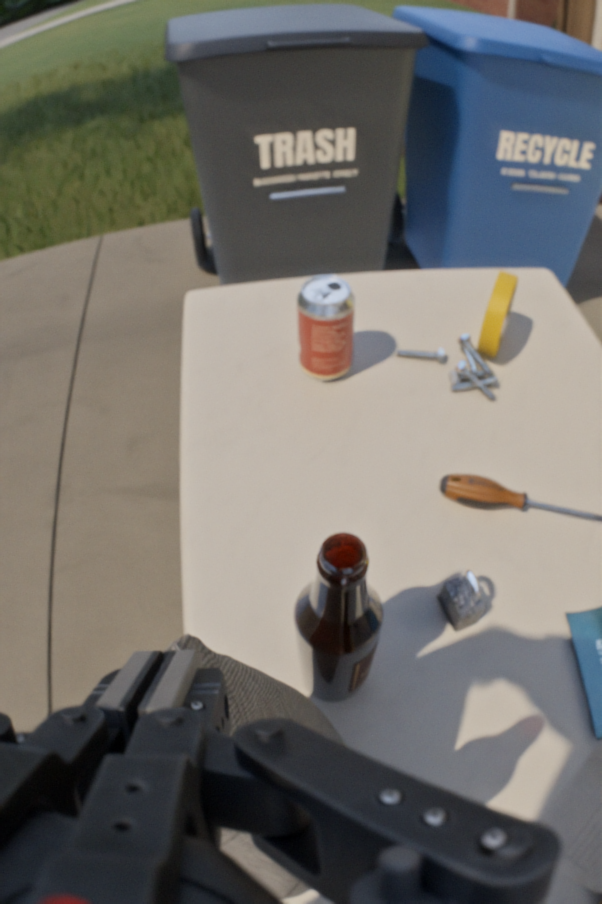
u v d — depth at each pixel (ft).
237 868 0.179
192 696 0.374
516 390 2.283
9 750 0.227
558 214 5.128
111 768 0.220
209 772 0.275
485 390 2.226
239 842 0.621
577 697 1.506
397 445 2.120
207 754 0.291
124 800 0.194
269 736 0.276
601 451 2.080
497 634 1.660
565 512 1.918
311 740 0.274
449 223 5.342
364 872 0.199
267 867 0.666
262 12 4.268
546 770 1.375
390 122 4.175
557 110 4.085
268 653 1.656
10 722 0.289
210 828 0.278
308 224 4.943
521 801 1.325
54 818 0.204
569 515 1.909
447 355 2.412
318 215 4.880
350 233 5.117
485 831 0.176
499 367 2.367
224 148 4.118
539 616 1.686
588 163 4.575
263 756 0.260
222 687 0.398
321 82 3.765
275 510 1.964
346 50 3.543
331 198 4.749
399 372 2.351
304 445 2.130
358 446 2.122
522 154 4.521
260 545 1.883
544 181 4.781
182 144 9.983
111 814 0.183
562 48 3.706
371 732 1.496
